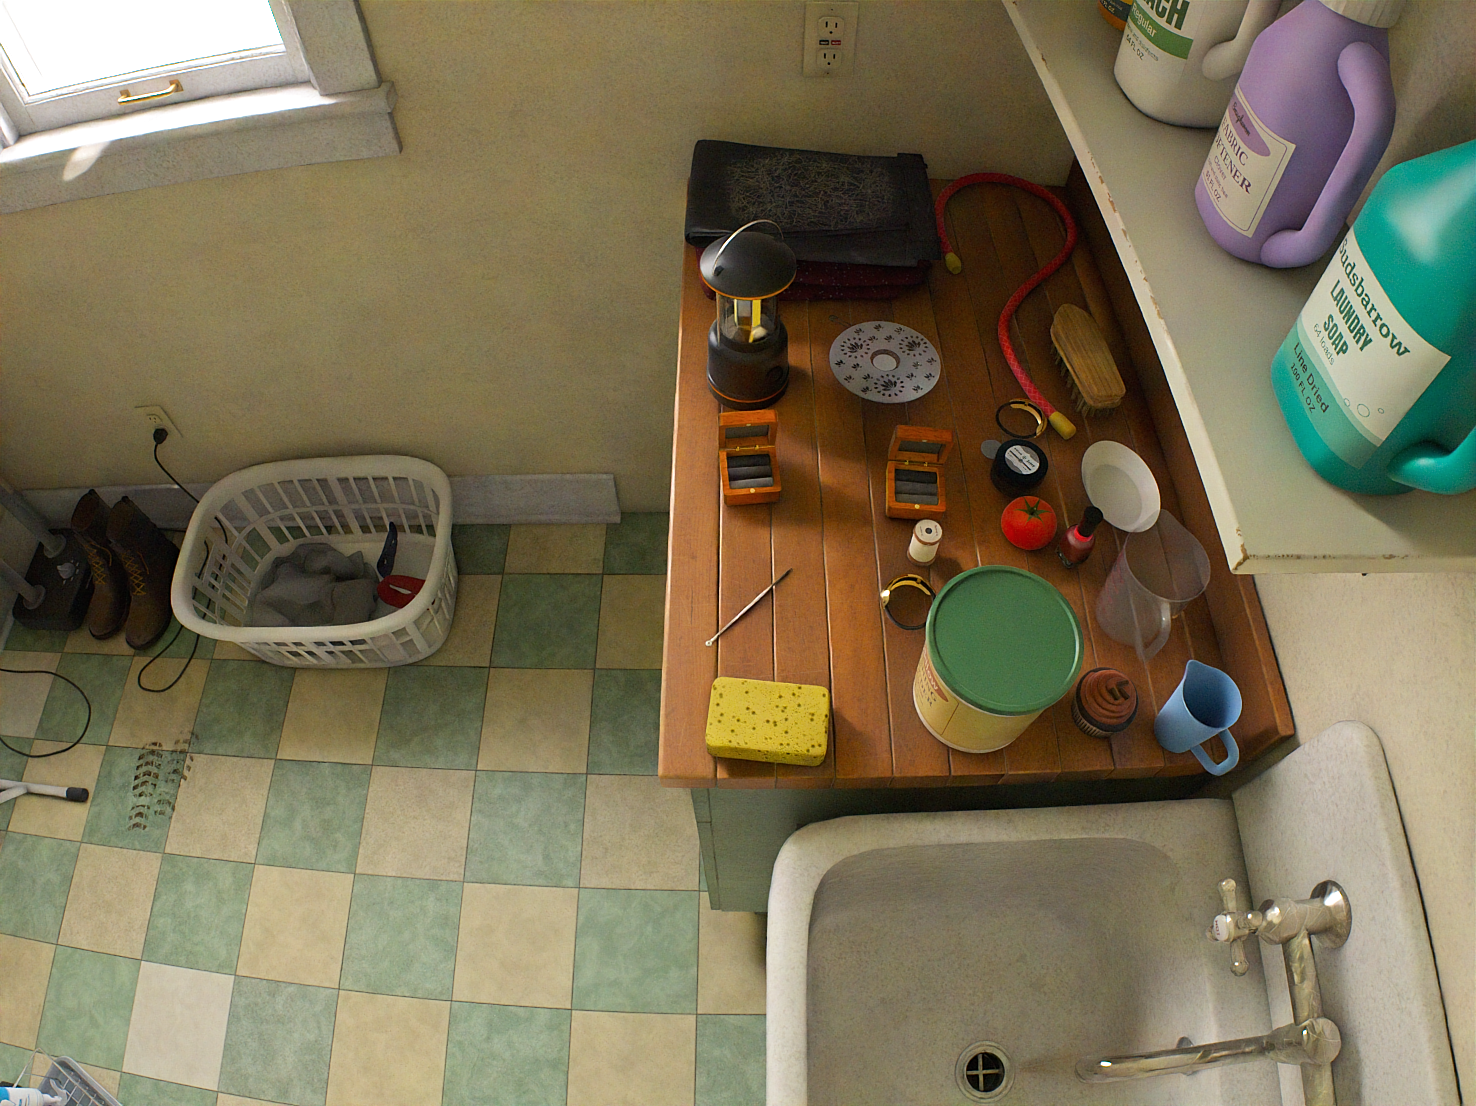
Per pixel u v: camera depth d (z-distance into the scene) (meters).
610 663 1.882
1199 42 0.627
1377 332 0.420
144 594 1.914
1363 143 0.459
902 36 1.088
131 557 1.868
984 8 1.043
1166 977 0.797
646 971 1.556
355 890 1.639
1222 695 0.766
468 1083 1.451
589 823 1.705
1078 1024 0.944
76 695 1.866
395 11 1.055
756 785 0.831
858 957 1.006
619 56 1.126
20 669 1.904
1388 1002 0.538
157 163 1.214
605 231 1.392
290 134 1.192
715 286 0.886
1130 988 0.870
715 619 0.899
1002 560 0.922
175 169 1.227
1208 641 0.863
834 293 1.119
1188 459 0.926
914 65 1.124
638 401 1.748
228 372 1.662
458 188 1.314
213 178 1.268
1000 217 1.217
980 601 0.755
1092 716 0.789
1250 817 0.769
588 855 1.672
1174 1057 0.610
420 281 1.478
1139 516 0.941
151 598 1.922
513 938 1.591
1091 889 0.935
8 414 1.750
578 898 1.630
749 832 1.031
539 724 1.815
